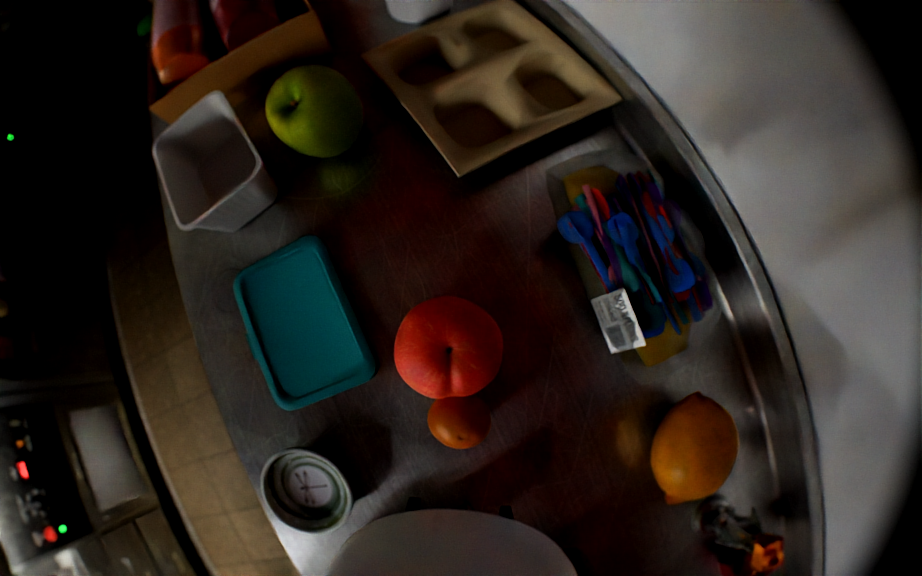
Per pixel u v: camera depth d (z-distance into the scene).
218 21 0.295
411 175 0.312
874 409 0.103
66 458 0.979
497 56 0.274
